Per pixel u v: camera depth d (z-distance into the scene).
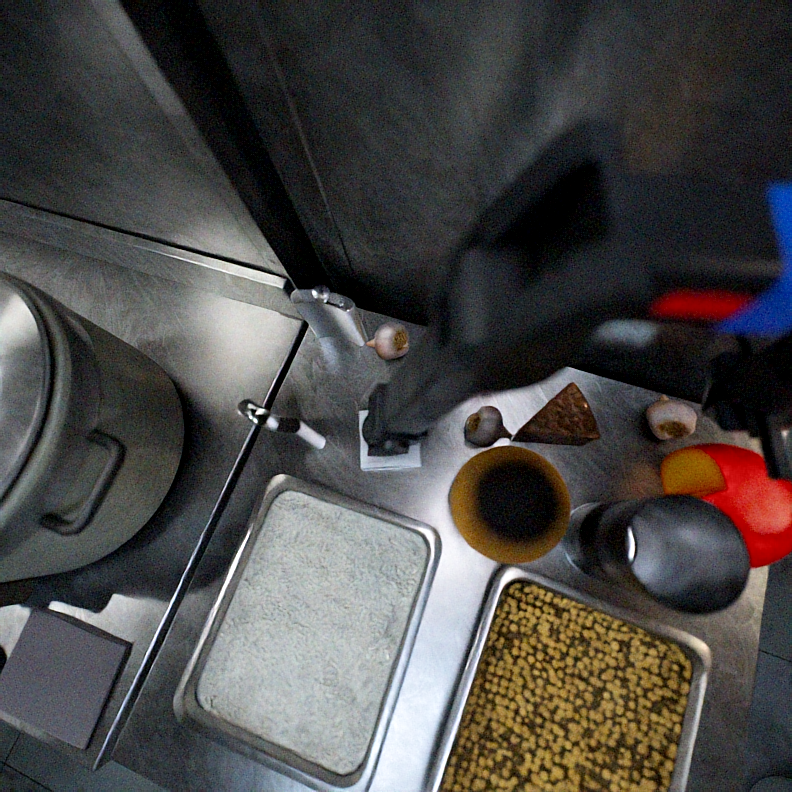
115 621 0.587
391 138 0.376
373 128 0.373
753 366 0.339
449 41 0.284
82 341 0.469
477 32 0.273
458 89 0.313
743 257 0.160
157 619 0.582
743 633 0.491
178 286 0.741
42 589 0.609
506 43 0.273
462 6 0.262
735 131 0.276
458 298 0.222
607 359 0.619
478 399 0.602
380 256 0.567
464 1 0.259
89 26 0.313
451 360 0.229
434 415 0.365
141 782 1.260
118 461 0.437
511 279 0.208
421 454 0.587
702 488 0.468
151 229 0.619
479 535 0.432
